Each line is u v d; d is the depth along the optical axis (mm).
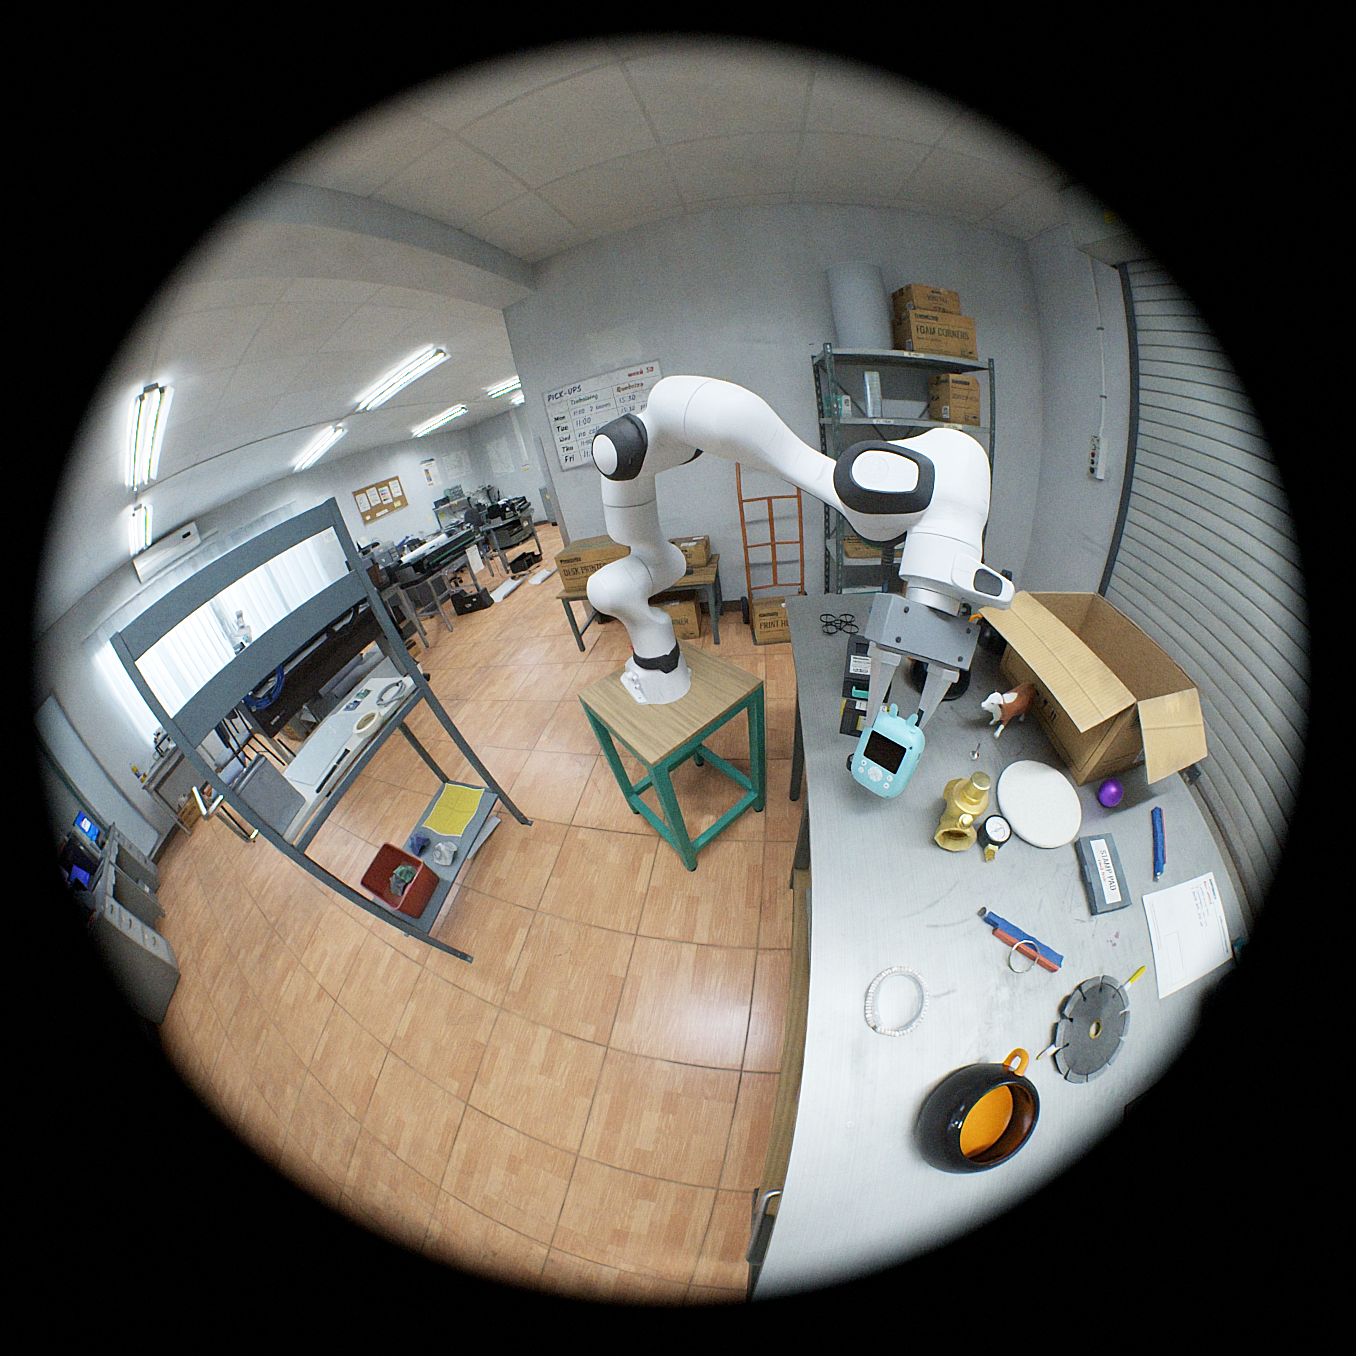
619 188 761
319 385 1510
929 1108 113
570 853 1326
